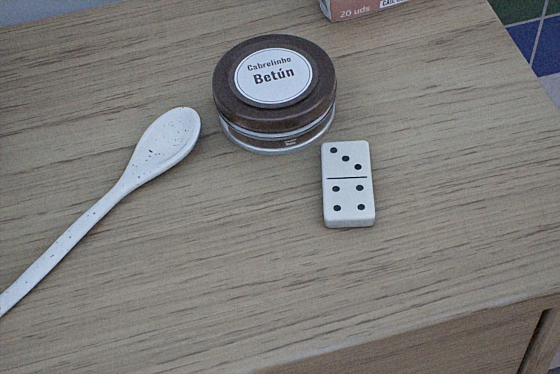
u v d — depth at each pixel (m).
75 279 0.362
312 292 0.349
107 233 0.376
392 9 0.459
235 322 0.343
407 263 0.355
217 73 0.398
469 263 0.353
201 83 0.433
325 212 0.365
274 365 0.331
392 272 0.353
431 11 0.456
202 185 0.390
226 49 0.448
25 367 0.337
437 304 0.342
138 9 0.474
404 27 0.449
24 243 0.376
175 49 0.451
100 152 0.407
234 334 0.340
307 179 0.388
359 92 0.421
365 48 0.441
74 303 0.354
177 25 0.463
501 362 0.440
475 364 0.432
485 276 0.349
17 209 0.388
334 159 0.384
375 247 0.361
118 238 0.374
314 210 0.376
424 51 0.436
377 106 0.414
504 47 0.434
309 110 0.379
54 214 0.385
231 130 0.399
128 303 0.352
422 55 0.434
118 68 0.444
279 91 0.388
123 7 0.476
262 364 0.331
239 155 0.400
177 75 0.438
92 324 0.347
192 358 0.334
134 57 0.449
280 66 0.398
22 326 0.349
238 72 0.398
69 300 0.355
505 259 0.353
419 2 0.461
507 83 0.418
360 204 0.366
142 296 0.354
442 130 0.401
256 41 0.410
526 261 0.352
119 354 0.337
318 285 0.351
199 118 0.399
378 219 0.371
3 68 0.451
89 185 0.395
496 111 0.406
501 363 0.441
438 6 0.458
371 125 0.406
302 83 0.390
